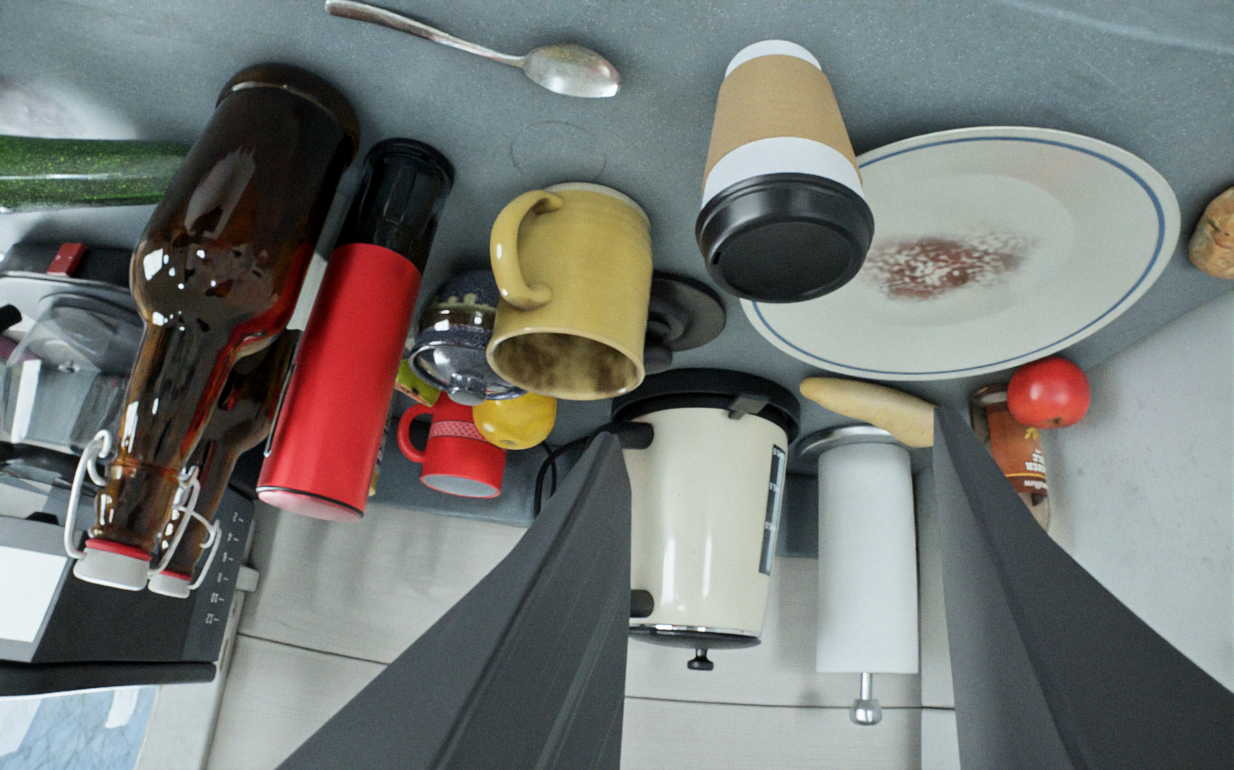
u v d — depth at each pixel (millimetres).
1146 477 419
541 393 381
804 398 583
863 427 617
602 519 92
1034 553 58
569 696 79
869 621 558
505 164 349
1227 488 358
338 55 283
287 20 264
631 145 327
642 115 307
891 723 683
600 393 378
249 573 657
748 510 520
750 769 653
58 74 297
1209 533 365
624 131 318
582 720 81
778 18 246
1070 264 348
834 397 516
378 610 689
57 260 430
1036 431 490
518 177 358
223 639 637
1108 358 472
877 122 289
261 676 642
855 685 701
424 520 738
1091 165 263
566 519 84
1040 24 225
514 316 324
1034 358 422
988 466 71
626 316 330
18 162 297
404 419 611
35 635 339
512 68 287
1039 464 476
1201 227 297
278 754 610
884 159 283
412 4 256
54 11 262
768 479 540
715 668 699
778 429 563
